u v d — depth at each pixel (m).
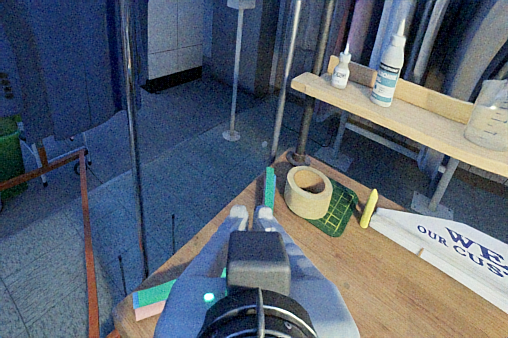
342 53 0.612
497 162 0.449
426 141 0.500
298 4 0.689
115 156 2.230
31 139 0.902
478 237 0.582
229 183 2.144
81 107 0.979
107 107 1.085
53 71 0.860
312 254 0.551
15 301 1.310
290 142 2.766
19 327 1.239
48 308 1.280
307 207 0.609
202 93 3.442
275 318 0.114
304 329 0.116
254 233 0.156
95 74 0.990
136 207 0.963
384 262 0.554
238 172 2.268
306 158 0.814
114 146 2.335
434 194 2.143
